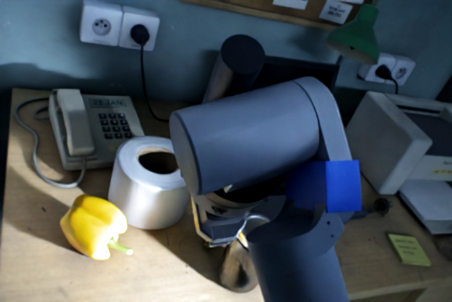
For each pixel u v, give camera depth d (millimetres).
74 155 811
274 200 910
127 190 725
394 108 1102
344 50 1028
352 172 308
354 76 1340
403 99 1180
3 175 1146
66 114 836
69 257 672
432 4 1254
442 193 1163
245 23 1089
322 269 300
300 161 322
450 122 1230
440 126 1166
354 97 1403
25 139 859
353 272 843
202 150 275
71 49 982
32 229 692
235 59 304
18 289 605
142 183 706
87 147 811
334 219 304
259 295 727
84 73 1032
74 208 642
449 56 1426
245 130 286
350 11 1158
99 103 943
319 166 310
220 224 465
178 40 1058
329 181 302
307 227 309
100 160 841
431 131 1095
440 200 1129
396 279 865
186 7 1009
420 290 968
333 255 311
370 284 830
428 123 1162
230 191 332
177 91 1156
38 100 977
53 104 892
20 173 781
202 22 1047
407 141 1011
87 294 631
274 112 295
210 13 1039
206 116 286
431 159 1060
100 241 629
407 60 1323
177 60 1094
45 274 636
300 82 317
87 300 623
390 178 1059
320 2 1108
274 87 313
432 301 1021
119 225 661
